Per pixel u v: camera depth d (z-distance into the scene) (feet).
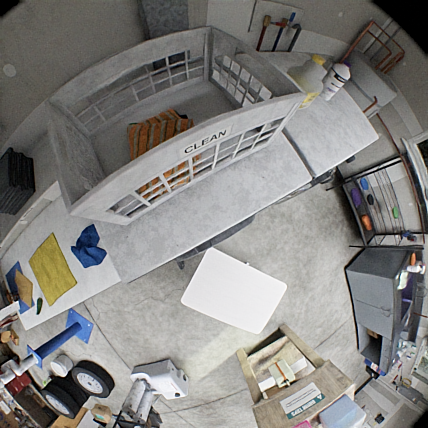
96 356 5.635
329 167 1.499
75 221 2.948
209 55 1.132
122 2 0.438
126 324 5.700
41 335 5.663
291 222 5.804
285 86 0.813
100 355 5.639
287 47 1.615
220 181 1.495
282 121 1.030
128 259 1.474
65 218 2.953
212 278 3.250
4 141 1.052
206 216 1.484
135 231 1.483
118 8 0.499
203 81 1.504
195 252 2.408
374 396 3.389
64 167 0.767
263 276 3.243
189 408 5.496
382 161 3.241
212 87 1.499
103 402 5.495
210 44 0.977
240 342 5.646
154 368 5.152
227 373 5.587
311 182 1.831
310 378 2.652
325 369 2.601
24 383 4.388
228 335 5.663
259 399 2.941
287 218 5.810
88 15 0.423
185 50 0.989
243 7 0.777
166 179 1.075
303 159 1.569
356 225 5.776
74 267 2.914
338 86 1.175
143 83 1.552
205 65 1.263
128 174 0.737
